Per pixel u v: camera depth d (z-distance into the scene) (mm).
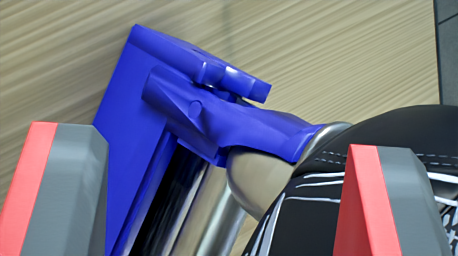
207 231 368
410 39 480
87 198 141
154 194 384
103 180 150
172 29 411
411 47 482
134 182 384
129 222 383
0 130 385
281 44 442
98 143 153
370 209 142
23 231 131
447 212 280
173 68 383
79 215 137
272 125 352
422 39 484
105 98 402
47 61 387
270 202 344
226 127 358
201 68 371
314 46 452
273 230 307
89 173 146
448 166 286
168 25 410
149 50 392
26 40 380
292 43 445
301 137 342
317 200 299
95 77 400
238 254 465
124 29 400
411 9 475
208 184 370
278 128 350
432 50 490
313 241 295
